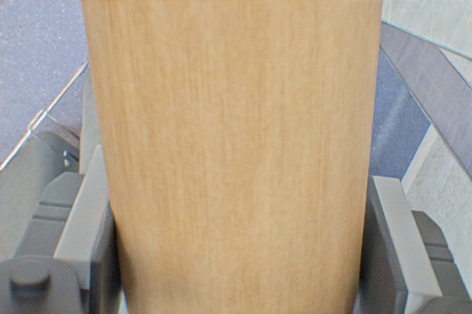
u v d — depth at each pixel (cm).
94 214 11.5
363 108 10.5
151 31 8.8
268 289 10.9
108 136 10.5
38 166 117.3
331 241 11.1
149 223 10.6
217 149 9.5
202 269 10.7
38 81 134.9
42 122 138.5
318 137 9.9
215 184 9.8
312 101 9.5
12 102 135.4
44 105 137.2
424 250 12.0
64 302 9.5
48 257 10.2
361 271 13.5
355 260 12.3
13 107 135.9
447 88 83.2
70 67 135.2
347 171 10.7
